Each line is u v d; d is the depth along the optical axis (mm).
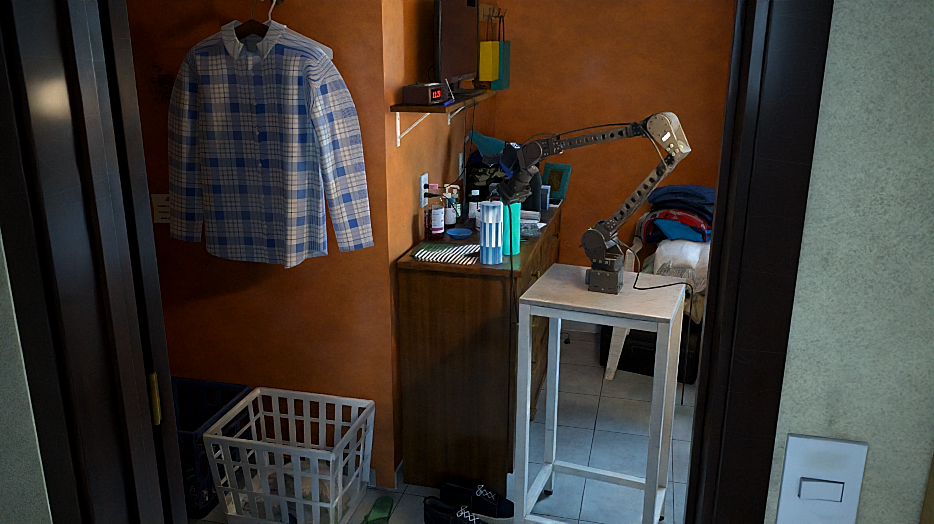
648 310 2118
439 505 2575
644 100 3869
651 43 3786
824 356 793
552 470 2731
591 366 3841
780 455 834
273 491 2667
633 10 3764
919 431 790
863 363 785
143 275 1193
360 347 2675
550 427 2686
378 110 2417
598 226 2233
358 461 2812
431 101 2441
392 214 2558
